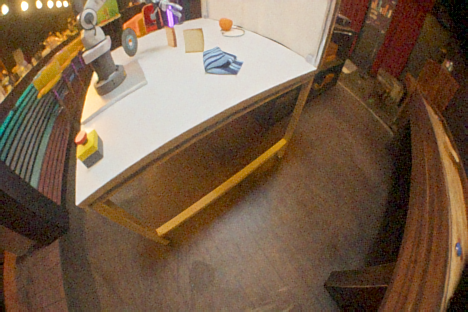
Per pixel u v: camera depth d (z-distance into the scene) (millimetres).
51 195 775
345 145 1320
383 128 1506
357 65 2822
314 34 559
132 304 661
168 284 763
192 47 653
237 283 778
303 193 1073
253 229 955
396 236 749
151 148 359
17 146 515
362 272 470
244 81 510
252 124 1454
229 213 1018
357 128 1467
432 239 142
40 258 626
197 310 687
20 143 552
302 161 1226
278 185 1117
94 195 301
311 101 1690
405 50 1360
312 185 1104
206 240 923
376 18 1706
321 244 860
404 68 1629
